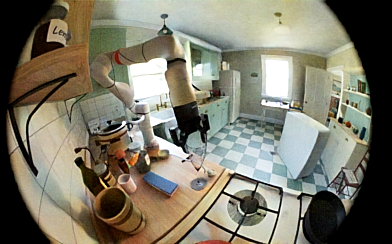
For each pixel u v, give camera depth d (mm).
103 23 747
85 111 981
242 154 1863
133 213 219
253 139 2285
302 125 994
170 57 243
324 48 705
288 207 233
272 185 343
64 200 105
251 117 3503
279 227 176
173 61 268
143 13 914
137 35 1234
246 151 1925
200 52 1996
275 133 2372
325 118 1492
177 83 262
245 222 252
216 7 916
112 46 827
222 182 463
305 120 978
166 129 1351
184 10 1009
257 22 1107
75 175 257
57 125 236
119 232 200
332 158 665
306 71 1576
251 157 1738
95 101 1071
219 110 2490
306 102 1839
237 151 1972
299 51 1566
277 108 2228
